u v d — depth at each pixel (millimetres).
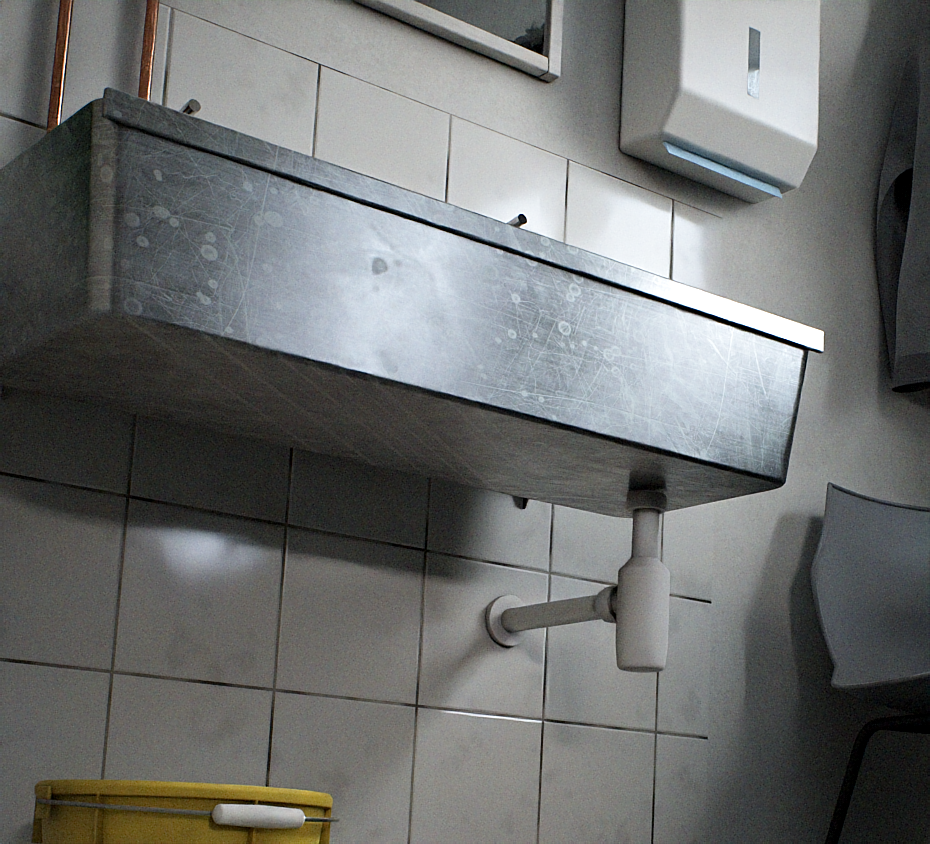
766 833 2505
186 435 1963
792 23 2545
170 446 1949
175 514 1943
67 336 1532
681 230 2530
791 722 2566
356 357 1621
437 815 2130
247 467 2011
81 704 1846
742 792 2482
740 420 1949
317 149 2125
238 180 1543
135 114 1474
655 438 1865
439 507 2186
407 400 1699
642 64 2440
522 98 2355
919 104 2832
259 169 1556
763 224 2650
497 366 1728
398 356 1652
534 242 1753
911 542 2673
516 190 2330
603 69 2463
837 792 2615
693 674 2444
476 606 2206
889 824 2685
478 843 2166
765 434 1975
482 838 2171
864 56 2862
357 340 1622
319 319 1596
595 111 2443
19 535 1822
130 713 1881
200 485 1968
